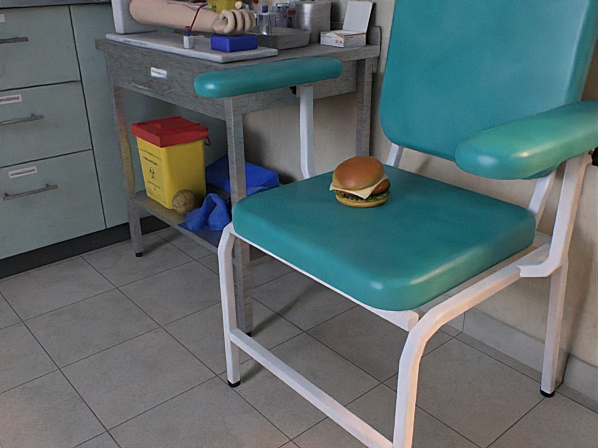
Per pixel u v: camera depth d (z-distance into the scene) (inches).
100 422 54.44
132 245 84.19
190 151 74.22
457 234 42.95
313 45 64.74
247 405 56.24
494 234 43.18
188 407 56.10
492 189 58.73
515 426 53.28
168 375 60.45
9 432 53.44
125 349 64.58
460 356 62.68
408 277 37.63
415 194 49.82
